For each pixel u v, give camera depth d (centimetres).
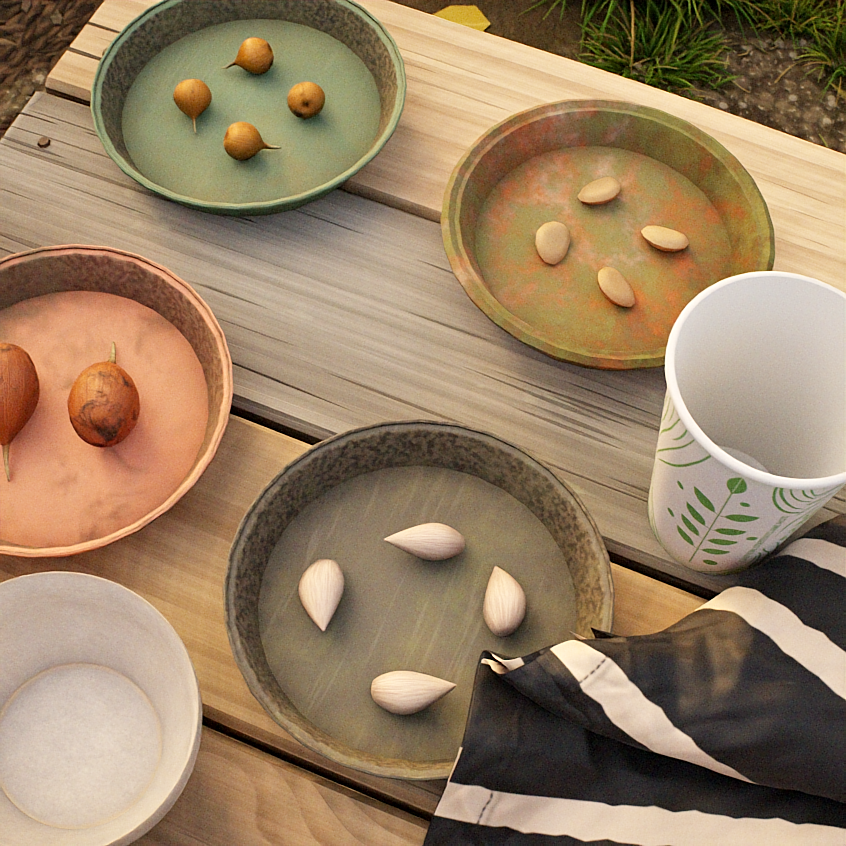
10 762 47.5
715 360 48.0
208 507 52.4
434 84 62.4
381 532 51.7
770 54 168.3
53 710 48.3
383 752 48.0
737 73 166.6
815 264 58.1
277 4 62.7
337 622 50.1
